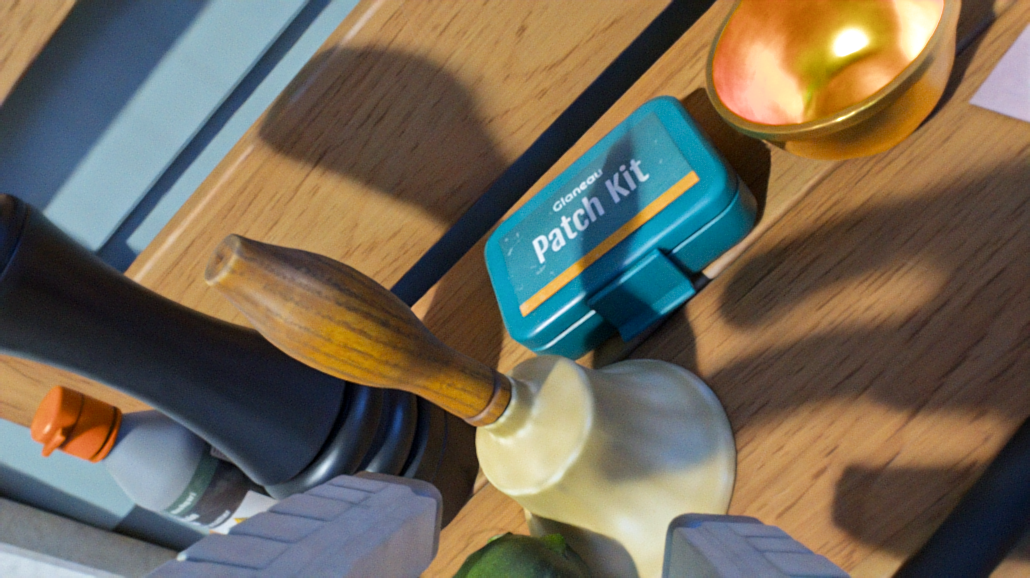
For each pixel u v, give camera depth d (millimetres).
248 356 267
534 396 233
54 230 230
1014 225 228
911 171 257
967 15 269
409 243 406
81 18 335
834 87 286
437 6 340
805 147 250
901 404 226
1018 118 241
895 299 242
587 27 368
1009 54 251
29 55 298
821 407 241
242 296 176
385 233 397
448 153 383
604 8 366
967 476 206
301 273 179
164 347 248
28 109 348
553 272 300
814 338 253
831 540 222
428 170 385
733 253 290
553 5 357
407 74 353
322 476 280
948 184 247
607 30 373
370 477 155
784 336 260
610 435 234
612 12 368
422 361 203
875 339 240
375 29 337
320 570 111
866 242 257
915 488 214
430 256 470
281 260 179
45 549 457
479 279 378
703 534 144
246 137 356
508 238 327
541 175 461
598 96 443
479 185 399
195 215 359
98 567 476
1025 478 184
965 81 259
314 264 183
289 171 362
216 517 343
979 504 187
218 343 261
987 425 209
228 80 366
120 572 486
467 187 398
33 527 462
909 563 194
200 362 256
